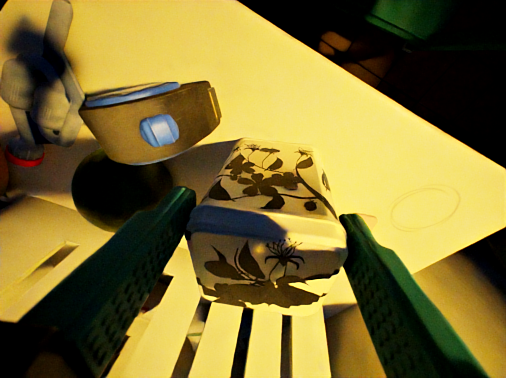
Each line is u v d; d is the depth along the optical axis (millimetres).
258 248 88
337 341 321
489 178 161
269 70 134
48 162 208
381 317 65
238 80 140
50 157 204
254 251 89
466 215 184
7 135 194
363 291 78
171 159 187
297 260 89
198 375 184
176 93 107
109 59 143
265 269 97
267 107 149
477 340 325
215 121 144
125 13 126
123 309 56
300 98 142
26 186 234
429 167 161
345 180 178
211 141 171
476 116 908
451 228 195
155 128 101
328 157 166
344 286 279
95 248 226
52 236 218
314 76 133
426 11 578
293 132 158
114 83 152
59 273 198
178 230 90
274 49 127
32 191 238
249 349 215
